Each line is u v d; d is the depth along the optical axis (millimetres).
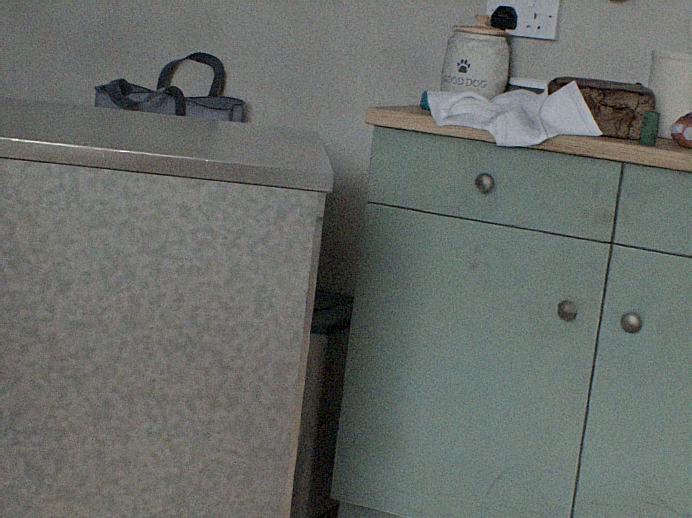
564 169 2546
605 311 2545
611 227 2524
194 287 2016
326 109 3143
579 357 2572
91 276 2005
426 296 2675
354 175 3134
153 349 2028
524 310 2603
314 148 2297
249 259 2013
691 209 2466
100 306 2013
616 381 2551
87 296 2010
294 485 2891
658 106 2737
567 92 2587
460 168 2621
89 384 2032
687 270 2480
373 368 2733
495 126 2563
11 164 1972
